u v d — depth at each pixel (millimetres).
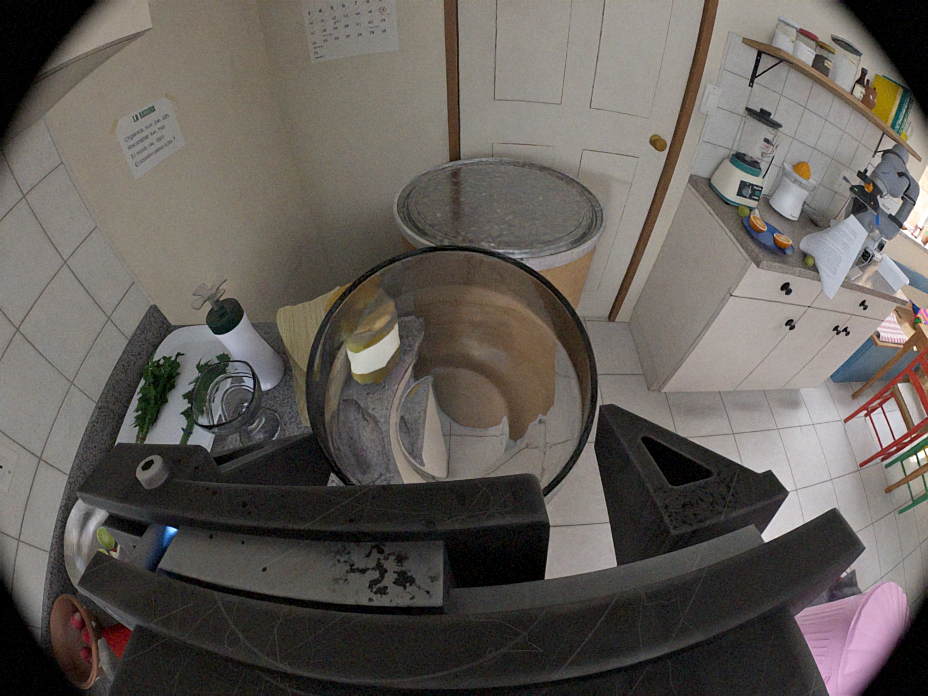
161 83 427
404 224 813
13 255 210
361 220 1362
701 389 1418
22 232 219
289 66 818
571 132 1053
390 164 1161
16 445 223
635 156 1096
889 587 383
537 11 712
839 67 452
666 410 1495
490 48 830
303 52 786
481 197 879
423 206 853
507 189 909
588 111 981
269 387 509
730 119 872
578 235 778
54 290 309
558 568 1119
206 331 583
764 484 56
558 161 1152
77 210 328
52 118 204
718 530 54
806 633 551
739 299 951
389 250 1494
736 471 61
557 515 1240
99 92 281
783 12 463
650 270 1519
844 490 1130
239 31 598
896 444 932
